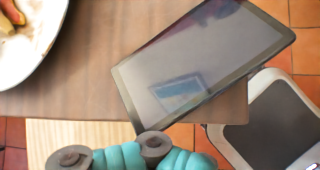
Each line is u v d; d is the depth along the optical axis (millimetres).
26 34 253
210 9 204
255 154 670
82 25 248
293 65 883
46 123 571
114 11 241
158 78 192
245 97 212
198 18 205
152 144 55
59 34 253
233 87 214
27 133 583
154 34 231
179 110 166
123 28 238
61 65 250
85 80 244
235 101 213
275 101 666
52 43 230
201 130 944
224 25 187
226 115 214
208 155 55
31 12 253
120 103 235
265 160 663
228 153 714
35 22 251
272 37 159
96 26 244
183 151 54
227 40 177
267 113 669
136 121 180
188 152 54
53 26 232
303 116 647
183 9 227
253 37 167
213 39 185
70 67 248
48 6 245
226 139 689
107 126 539
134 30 236
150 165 52
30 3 255
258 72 747
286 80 663
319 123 637
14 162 1118
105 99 238
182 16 217
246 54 163
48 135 569
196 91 167
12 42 257
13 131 1127
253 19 176
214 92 160
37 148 575
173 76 185
